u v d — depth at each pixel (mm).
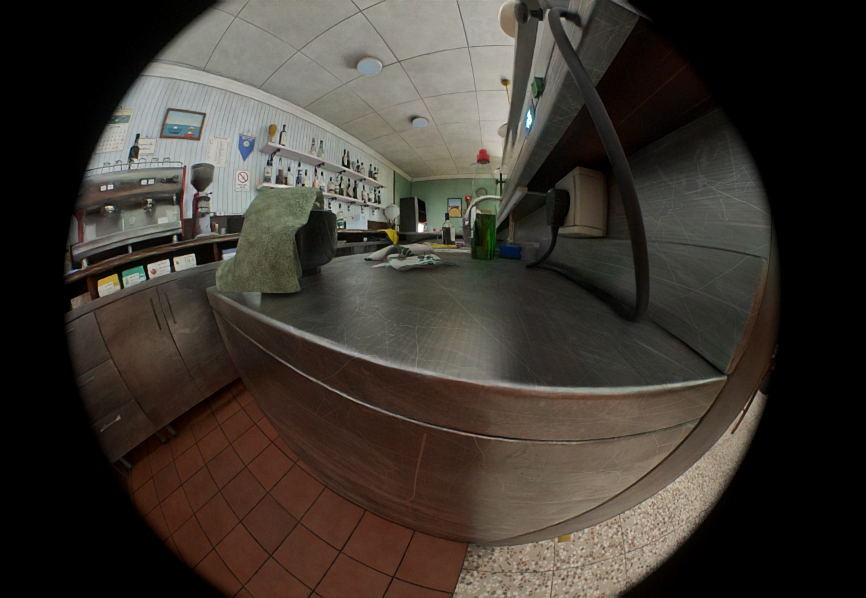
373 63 746
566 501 57
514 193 318
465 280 179
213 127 494
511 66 700
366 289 146
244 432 557
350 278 190
